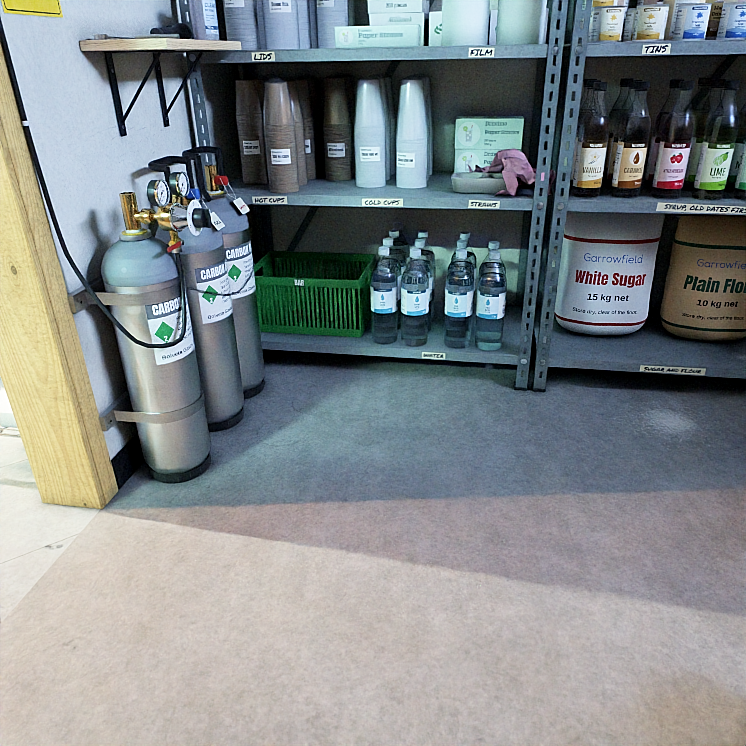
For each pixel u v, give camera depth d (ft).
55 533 4.653
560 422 5.927
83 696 3.457
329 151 6.505
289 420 6.042
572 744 3.172
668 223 6.887
